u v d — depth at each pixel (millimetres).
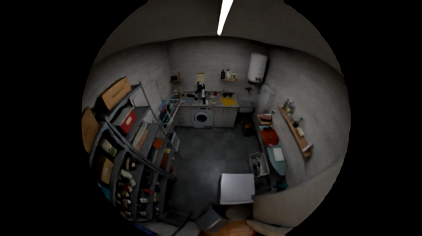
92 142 195
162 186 1196
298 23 133
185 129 2813
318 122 690
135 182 611
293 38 421
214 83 2513
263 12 208
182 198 1418
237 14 328
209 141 2539
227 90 2667
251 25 522
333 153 348
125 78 571
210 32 1169
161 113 1642
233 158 2185
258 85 2503
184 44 1716
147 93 1394
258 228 566
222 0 136
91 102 277
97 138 252
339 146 267
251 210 1217
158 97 1796
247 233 747
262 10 189
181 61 2030
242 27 662
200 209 1275
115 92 485
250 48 1777
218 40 1685
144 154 899
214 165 2049
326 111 547
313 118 784
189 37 1599
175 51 1819
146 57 1129
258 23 418
